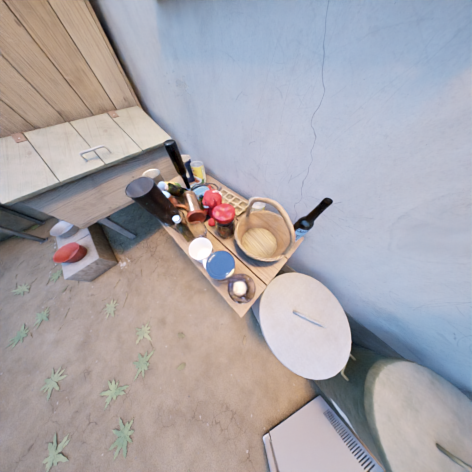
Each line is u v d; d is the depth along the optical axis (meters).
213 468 0.561
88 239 1.043
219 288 0.388
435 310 0.312
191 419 0.641
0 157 0.454
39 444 0.602
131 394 0.691
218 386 0.704
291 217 0.477
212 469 0.560
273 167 0.390
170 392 0.694
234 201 0.582
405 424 0.309
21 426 0.632
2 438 0.612
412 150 0.189
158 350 0.794
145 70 0.520
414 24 0.135
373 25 0.150
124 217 1.415
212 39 0.280
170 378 0.724
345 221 0.336
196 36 0.299
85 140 0.550
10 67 0.421
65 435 0.616
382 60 0.160
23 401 0.679
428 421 0.306
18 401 0.679
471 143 0.153
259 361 0.758
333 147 0.255
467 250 0.212
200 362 0.761
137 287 1.005
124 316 0.897
